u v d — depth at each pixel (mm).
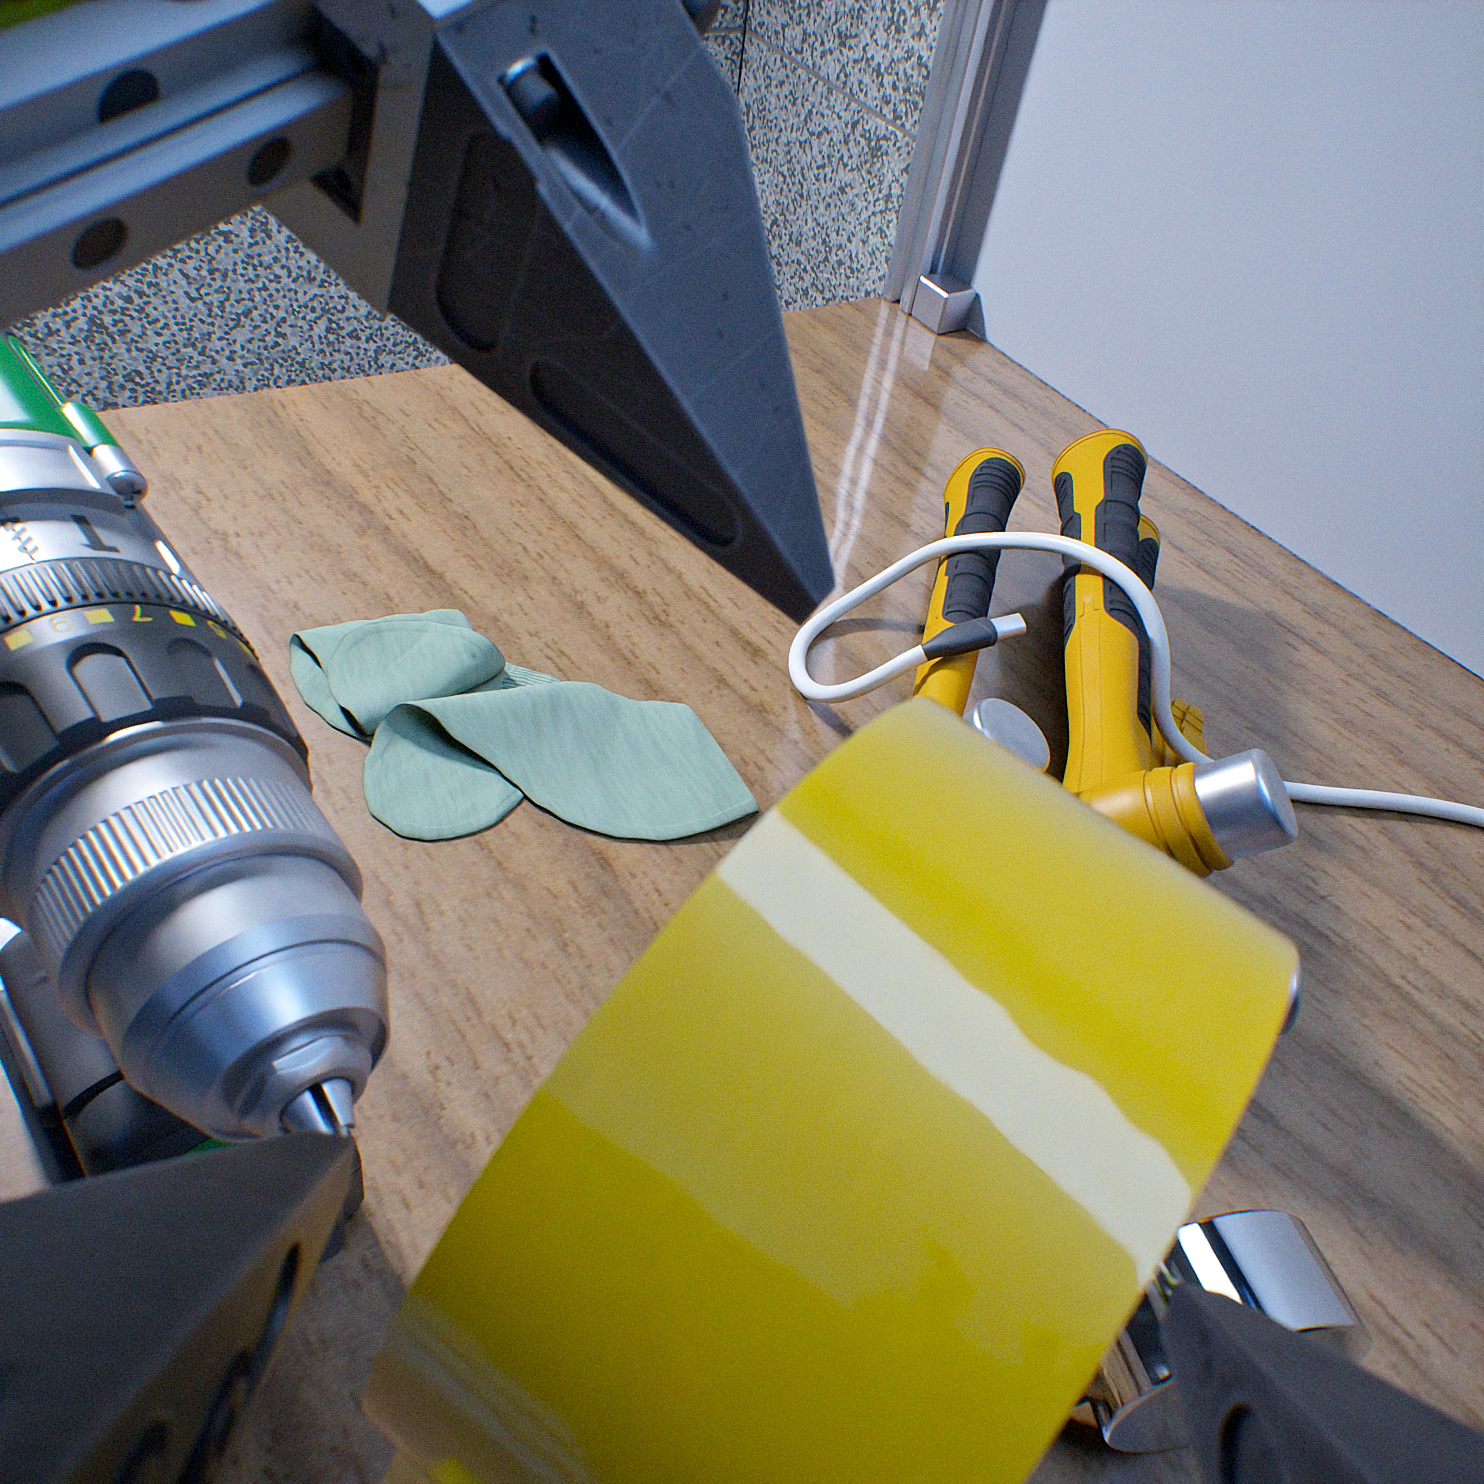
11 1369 64
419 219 140
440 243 141
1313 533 704
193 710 209
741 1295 81
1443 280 615
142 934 187
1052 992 88
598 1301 83
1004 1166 81
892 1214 80
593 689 541
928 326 860
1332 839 554
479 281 142
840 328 844
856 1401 79
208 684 215
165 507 603
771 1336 80
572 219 129
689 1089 84
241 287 1443
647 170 136
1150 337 753
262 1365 90
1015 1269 79
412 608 577
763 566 145
